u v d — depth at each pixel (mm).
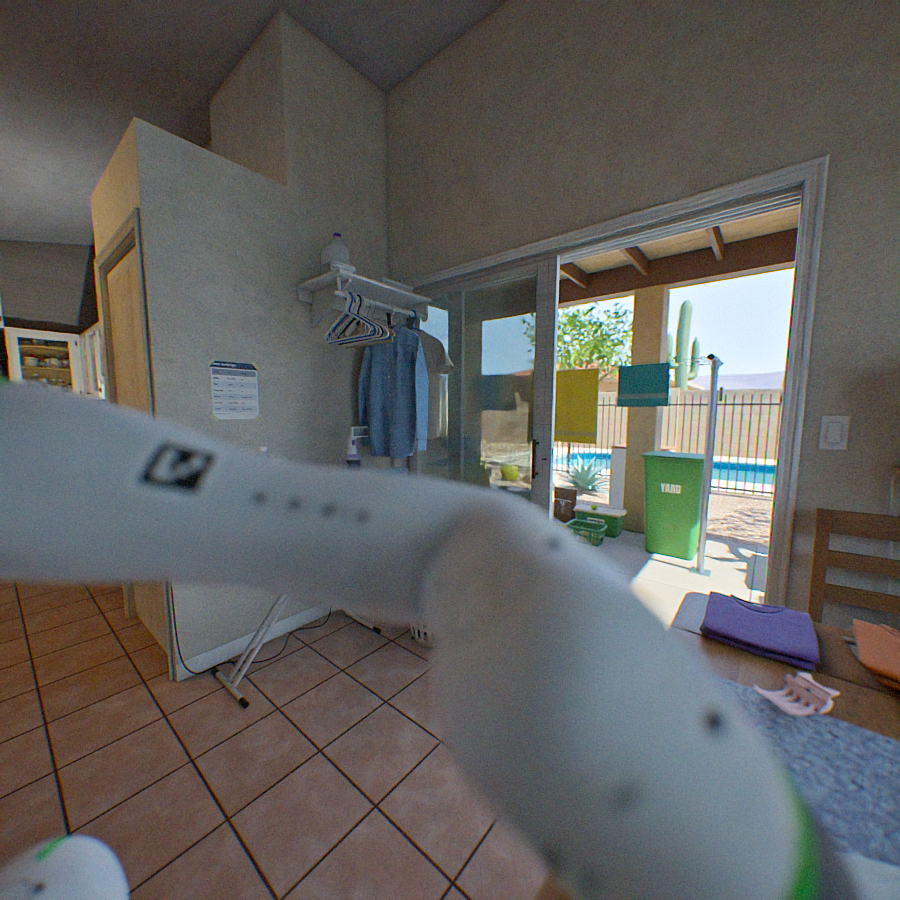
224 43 2133
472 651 133
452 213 2245
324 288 2111
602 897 128
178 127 2788
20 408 220
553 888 425
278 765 1395
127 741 1493
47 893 294
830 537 1338
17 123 2513
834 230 1274
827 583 1286
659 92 1554
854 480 1290
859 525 1242
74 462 213
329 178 2242
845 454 1299
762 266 3299
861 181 1228
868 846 465
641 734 116
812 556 1315
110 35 1984
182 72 2292
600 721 112
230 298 1886
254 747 1469
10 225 3938
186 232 1730
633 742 115
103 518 213
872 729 639
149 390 1692
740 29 1383
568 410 3677
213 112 2543
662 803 117
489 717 119
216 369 1860
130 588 2357
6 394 225
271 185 1996
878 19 1180
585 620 125
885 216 1202
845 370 1283
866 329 1246
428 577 233
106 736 1516
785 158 1335
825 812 504
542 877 1064
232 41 2127
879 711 678
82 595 2660
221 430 1896
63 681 1820
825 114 1267
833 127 1258
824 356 1312
